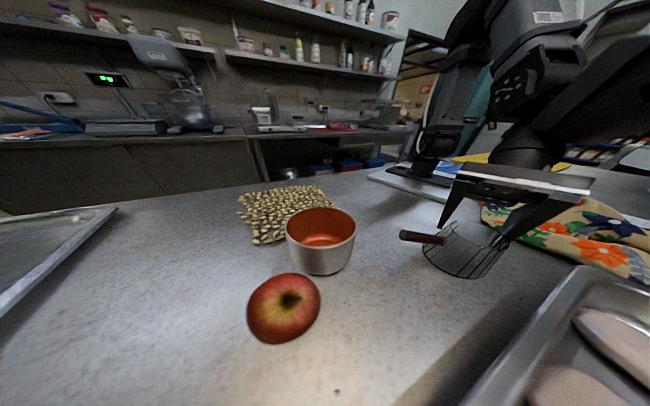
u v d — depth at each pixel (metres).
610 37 3.048
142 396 0.111
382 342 0.141
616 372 0.128
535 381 0.116
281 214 0.295
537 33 0.187
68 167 0.938
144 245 0.231
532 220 0.168
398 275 0.200
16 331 0.140
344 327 0.150
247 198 0.360
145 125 1.030
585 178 0.148
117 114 1.282
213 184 1.361
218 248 0.230
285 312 0.117
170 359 0.128
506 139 0.205
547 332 0.124
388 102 1.760
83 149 0.917
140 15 1.053
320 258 0.160
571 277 0.168
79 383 0.116
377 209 0.335
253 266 0.205
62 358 0.127
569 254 0.221
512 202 0.197
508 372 0.104
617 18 1.396
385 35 1.488
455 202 0.206
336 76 1.745
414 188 0.401
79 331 0.142
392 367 0.128
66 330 0.142
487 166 0.186
